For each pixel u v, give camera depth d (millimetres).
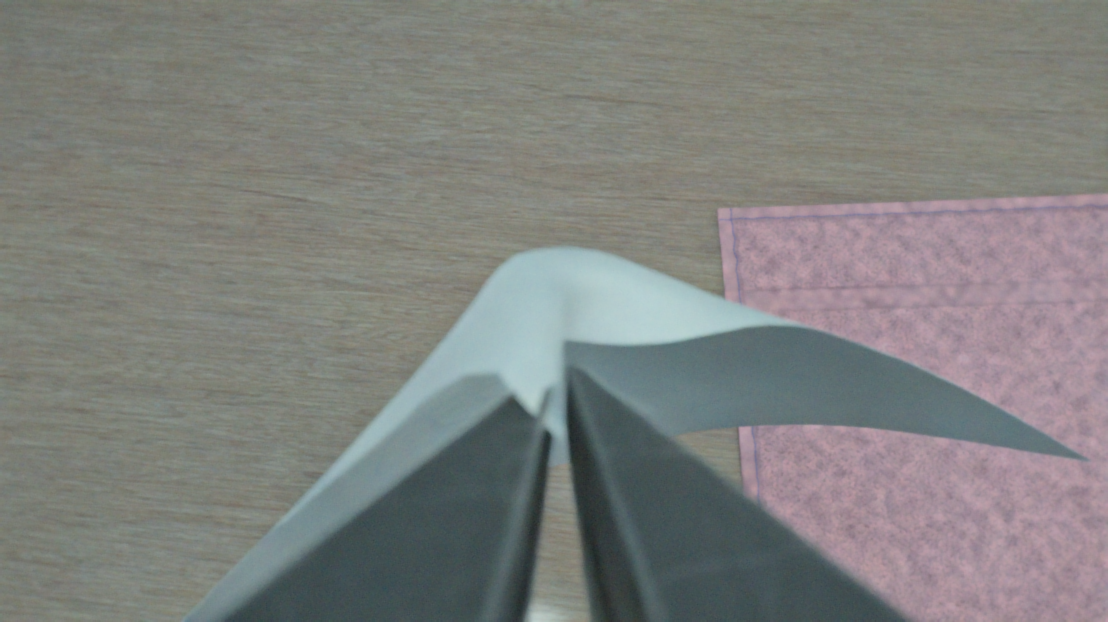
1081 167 616
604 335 134
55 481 564
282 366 585
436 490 74
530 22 670
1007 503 538
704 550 66
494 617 58
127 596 539
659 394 303
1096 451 546
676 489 76
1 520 556
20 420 578
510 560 65
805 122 634
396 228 616
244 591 254
